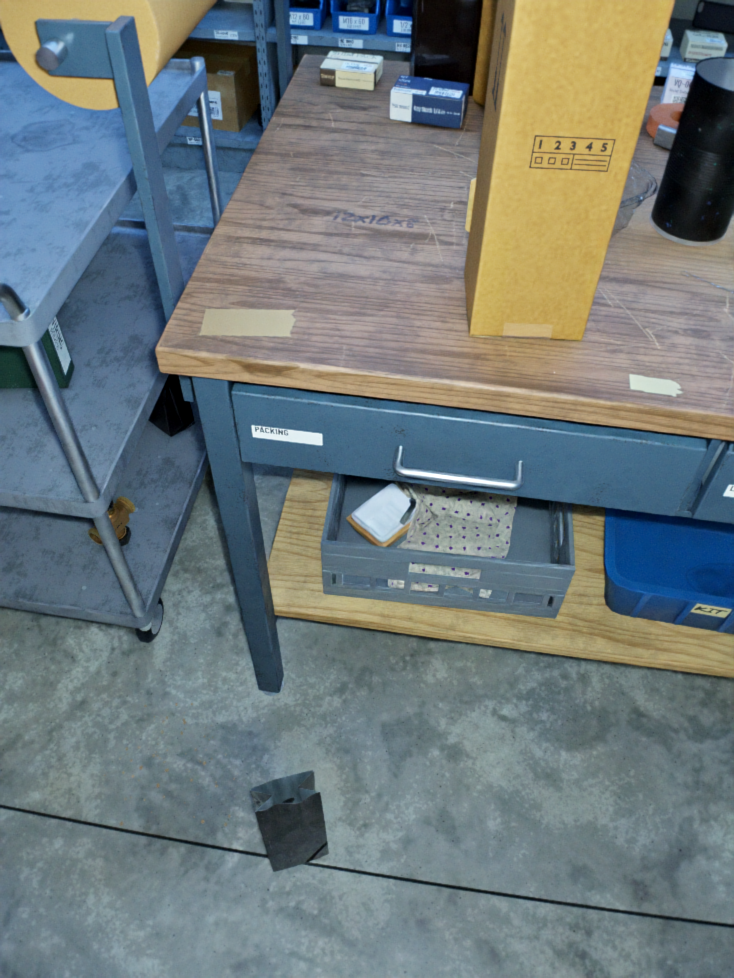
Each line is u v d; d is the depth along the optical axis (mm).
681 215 974
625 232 1013
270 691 1539
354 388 852
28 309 928
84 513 1213
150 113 764
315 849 1313
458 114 1168
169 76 1407
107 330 1483
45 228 1088
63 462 1272
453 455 925
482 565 1301
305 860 1339
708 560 1483
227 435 971
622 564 1475
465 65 1212
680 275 955
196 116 2735
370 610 1411
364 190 1066
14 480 1247
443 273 947
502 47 672
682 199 960
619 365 848
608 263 968
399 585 1395
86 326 1490
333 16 2375
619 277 950
